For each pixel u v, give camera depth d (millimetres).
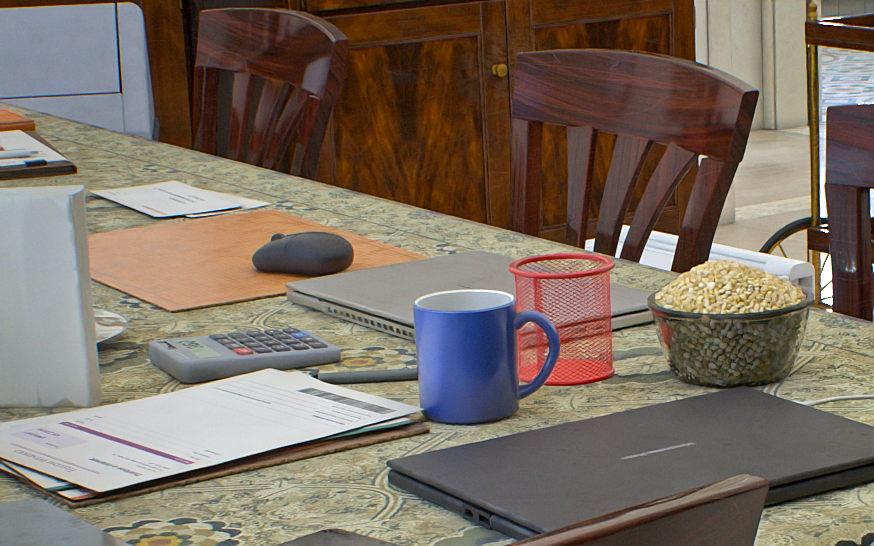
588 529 1277
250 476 1910
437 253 2695
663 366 2193
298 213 2945
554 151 5896
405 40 5607
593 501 1749
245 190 3104
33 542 1744
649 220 2998
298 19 3612
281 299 2503
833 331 2285
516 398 2047
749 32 8251
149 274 2620
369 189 5635
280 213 2928
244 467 1921
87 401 2121
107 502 1858
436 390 2024
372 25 5551
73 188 2100
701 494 1352
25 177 3240
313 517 1805
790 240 6564
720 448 1865
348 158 5589
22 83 4355
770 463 1823
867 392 2086
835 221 2700
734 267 2120
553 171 5906
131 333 2381
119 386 2189
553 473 1817
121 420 2041
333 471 1916
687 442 1883
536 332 2135
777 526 1740
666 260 3595
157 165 3304
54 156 3294
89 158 3378
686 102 2971
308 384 2131
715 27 6659
